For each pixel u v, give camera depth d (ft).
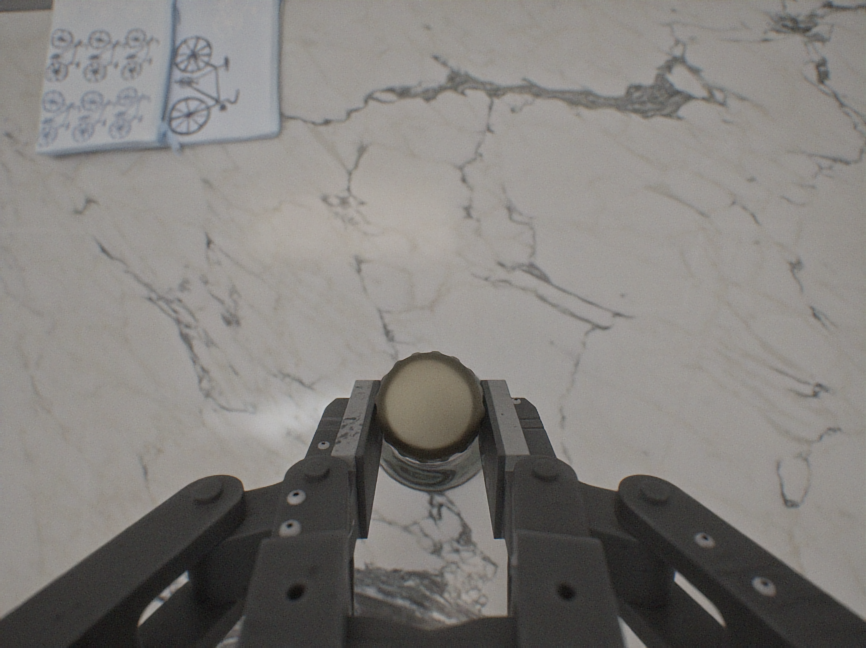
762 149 1.270
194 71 1.329
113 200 1.249
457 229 1.216
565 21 1.392
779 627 0.200
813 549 1.007
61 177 1.269
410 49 1.371
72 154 1.288
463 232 1.214
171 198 1.249
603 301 1.160
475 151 1.277
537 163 1.265
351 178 1.259
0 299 1.178
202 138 1.269
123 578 0.224
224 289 1.179
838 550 1.006
